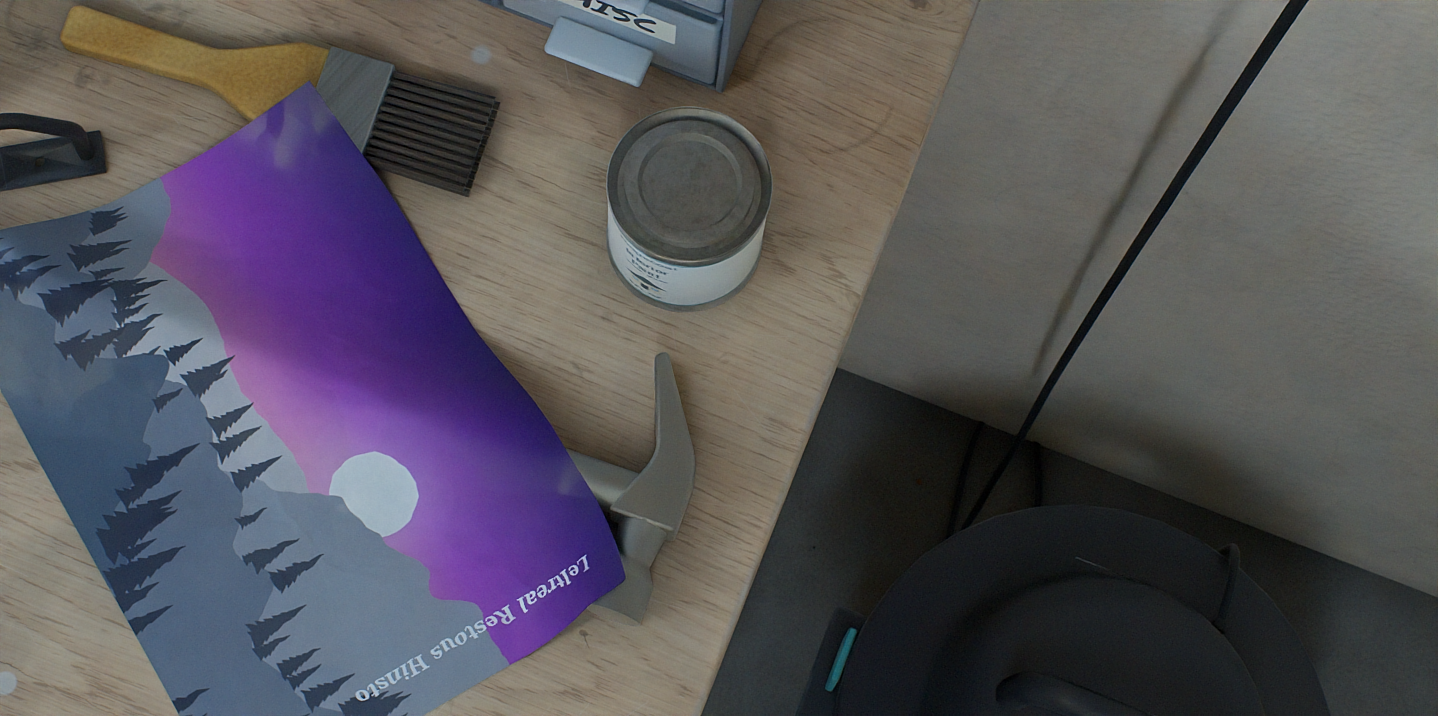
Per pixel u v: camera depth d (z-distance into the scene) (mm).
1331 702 1925
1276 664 1587
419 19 1116
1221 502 1940
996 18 1302
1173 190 1216
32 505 1039
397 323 1066
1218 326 1592
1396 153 1273
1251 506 1920
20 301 1042
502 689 1022
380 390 1037
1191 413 1770
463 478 1035
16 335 1046
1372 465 1727
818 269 1087
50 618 1024
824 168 1102
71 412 1048
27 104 1095
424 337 1064
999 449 1978
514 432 1031
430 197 1090
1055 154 1436
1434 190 1296
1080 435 1917
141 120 1095
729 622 1036
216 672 1019
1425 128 1237
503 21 1118
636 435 1059
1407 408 1601
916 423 1982
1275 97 1266
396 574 1035
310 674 1020
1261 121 1297
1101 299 1408
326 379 1036
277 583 1032
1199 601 1592
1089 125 1381
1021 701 1460
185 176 1087
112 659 1020
